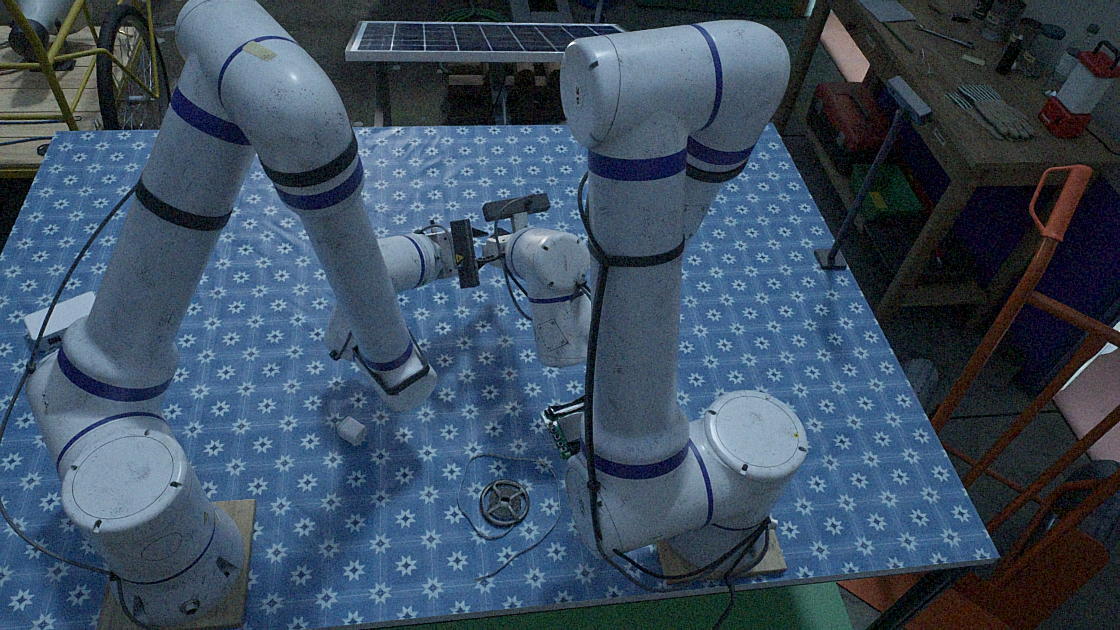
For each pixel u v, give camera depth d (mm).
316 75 897
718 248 1893
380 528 1360
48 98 2805
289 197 965
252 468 1414
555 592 1312
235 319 1632
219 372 1543
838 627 1919
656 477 1089
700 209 1108
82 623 1218
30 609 1225
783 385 1636
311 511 1370
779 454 1169
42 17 2782
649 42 853
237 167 1021
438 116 3520
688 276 1822
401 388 1318
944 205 2387
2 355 1527
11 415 1443
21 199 2968
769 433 1192
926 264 2560
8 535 1298
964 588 2219
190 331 1602
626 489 1097
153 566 1104
